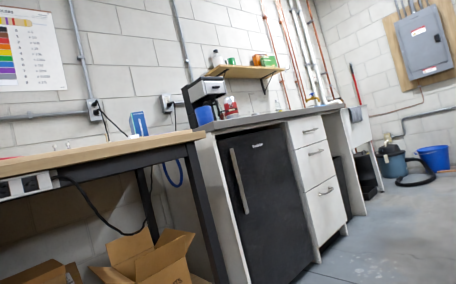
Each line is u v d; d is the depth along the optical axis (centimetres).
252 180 114.3
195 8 190.3
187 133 83.0
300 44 286.6
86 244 116.9
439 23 232.3
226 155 107.0
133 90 146.5
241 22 223.5
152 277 82.0
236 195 106.5
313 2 332.3
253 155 117.7
